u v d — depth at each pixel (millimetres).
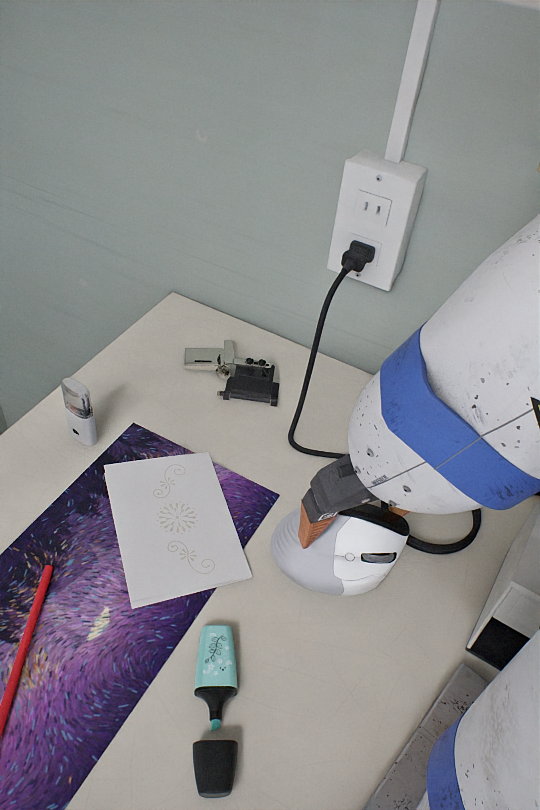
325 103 629
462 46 543
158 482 624
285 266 770
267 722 489
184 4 638
